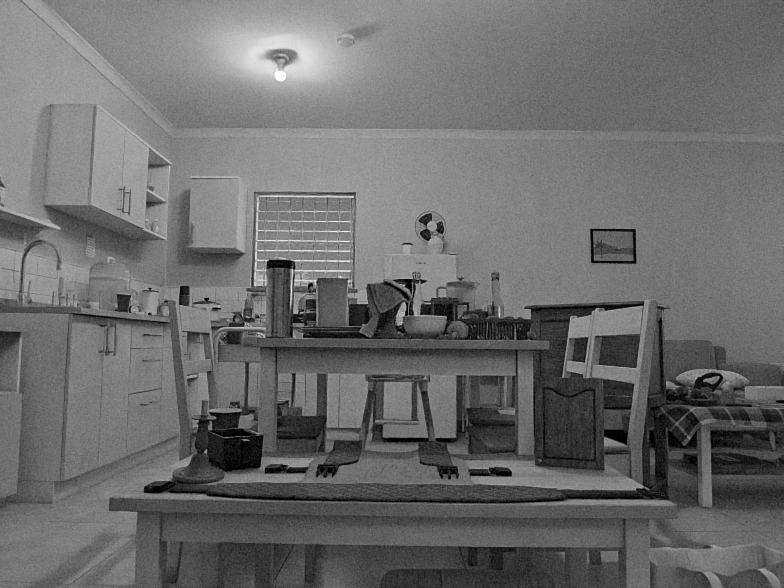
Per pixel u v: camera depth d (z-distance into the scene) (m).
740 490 2.972
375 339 1.543
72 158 3.361
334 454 1.406
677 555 1.320
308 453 1.483
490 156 5.166
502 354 1.578
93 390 2.855
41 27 3.292
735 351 4.990
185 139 5.211
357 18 3.388
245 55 3.837
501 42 3.639
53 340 2.656
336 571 1.875
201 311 2.124
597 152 5.159
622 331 1.796
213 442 1.319
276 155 5.188
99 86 3.948
